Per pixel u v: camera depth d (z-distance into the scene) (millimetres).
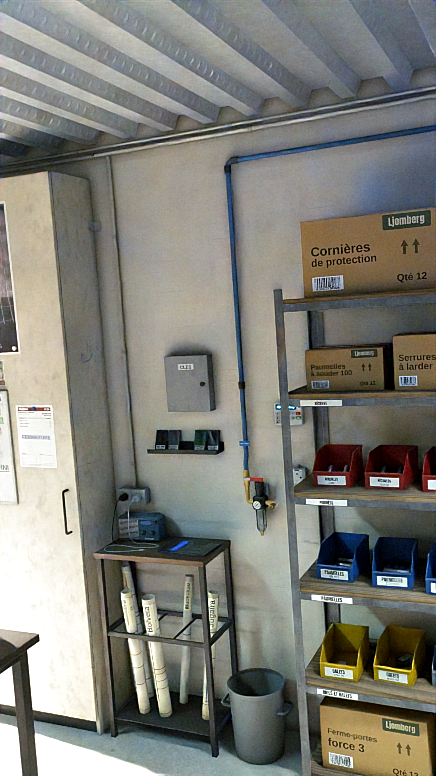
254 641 3528
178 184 3402
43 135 3483
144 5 2156
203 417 3494
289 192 3198
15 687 2461
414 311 3048
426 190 2974
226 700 3620
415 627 3206
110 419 3703
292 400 2833
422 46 2674
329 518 3295
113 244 3553
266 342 3322
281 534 3405
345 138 3077
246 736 3255
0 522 3638
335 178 3112
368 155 3048
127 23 2182
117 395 3670
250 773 3208
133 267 3548
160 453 3505
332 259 2736
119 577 3755
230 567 3518
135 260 3539
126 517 3595
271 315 3298
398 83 2910
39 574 3580
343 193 3107
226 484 3488
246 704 3227
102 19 2095
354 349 2794
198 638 3650
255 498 3357
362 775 2954
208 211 3359
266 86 2825
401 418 3122
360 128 3048
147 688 3687
